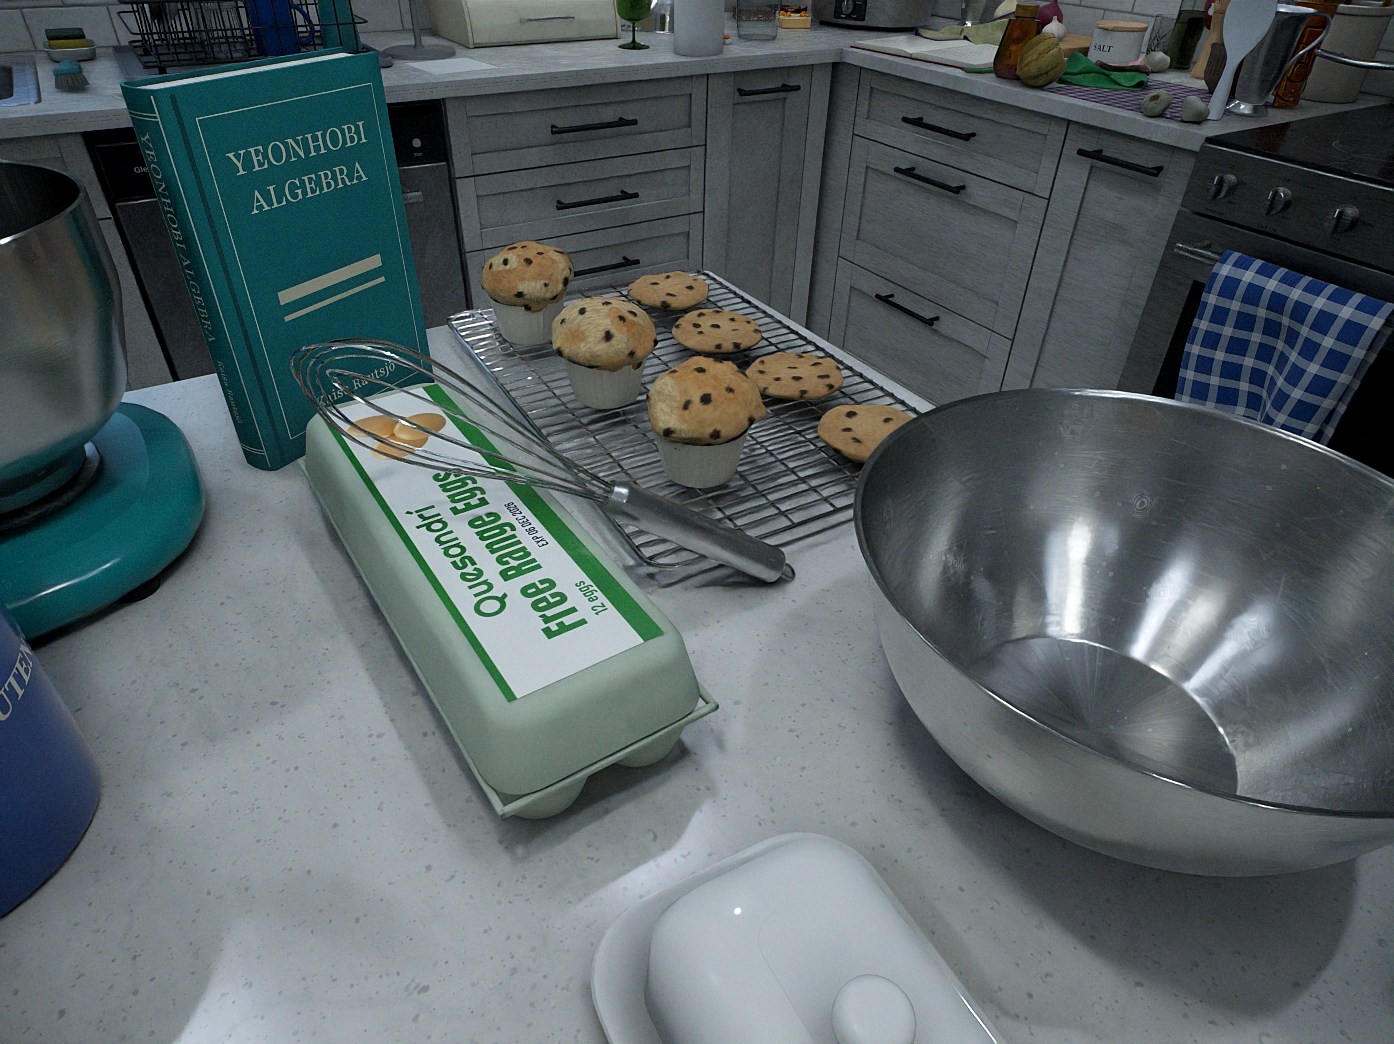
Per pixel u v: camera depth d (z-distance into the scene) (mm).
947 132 1884
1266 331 1381
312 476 520
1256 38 1459
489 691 348
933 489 452
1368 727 376
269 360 561
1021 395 455
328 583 502
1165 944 343
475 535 427
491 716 342
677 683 375
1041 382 1936
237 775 396
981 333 2028
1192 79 1857
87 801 372
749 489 589
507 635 372
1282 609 431
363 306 612
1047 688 447
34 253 409
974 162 1901
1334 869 371
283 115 516
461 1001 320
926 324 2168
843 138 2217
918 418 432
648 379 712
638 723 370
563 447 625
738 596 502
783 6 2526
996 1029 316
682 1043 280
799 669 457
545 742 345
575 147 1897
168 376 1700
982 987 328
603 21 2076
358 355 415
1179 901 358
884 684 450
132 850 365
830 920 284
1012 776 313
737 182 2172
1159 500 466
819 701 439
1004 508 476
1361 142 1433
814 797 394
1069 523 480
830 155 2275
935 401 2233
